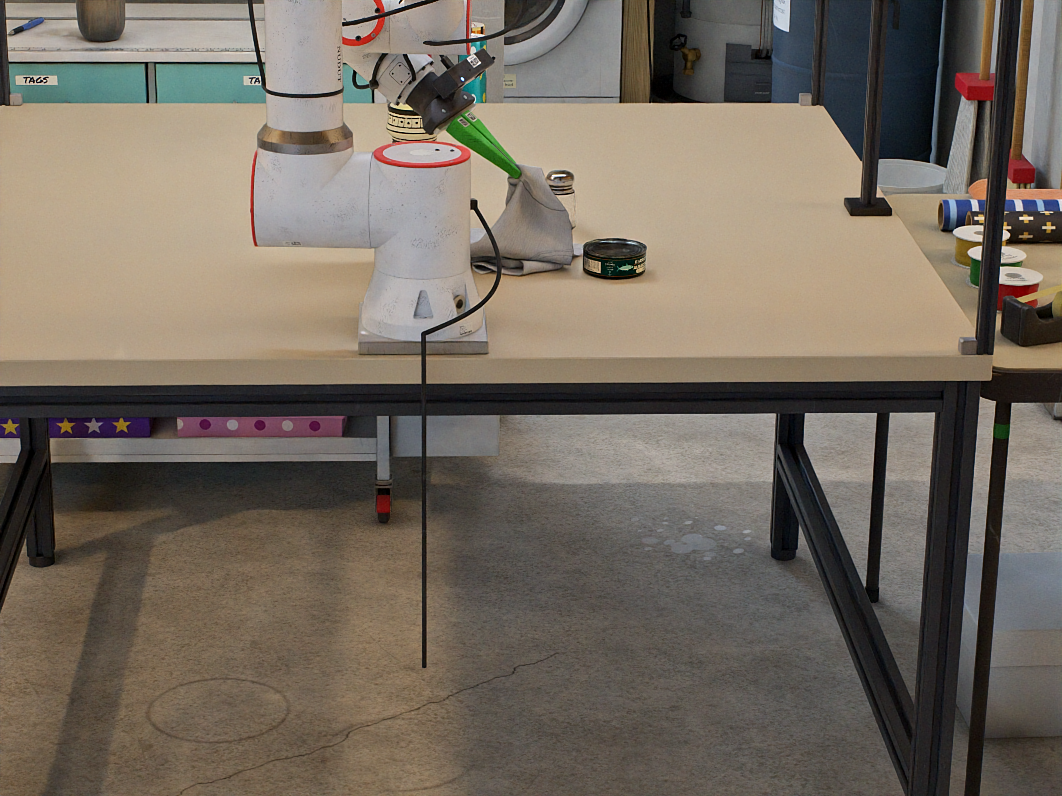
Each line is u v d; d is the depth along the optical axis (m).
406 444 4.646
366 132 4.079
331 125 3.019
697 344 3.111
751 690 4.049
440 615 4.298
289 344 3.092
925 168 6.167
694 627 4.266
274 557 4.518
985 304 3.063
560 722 3.937
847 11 6.159
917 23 6.205
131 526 4.641
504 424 5.159
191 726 3.910
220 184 3.774
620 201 3.713
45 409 3.058
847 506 4.773
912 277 3.381
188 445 4.579
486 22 4.875
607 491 4.828
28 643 4.177
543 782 3.757
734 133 4.102
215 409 3.069
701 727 3.927
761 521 4.700
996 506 3.460
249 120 4.144
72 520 4.664
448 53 3.299
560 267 3.392
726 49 7.445
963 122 5.802
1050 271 3.770
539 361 3.059
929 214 4.051
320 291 3.292
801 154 3.981
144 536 4.599
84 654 4.141
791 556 4.534
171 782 3.743
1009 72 2.968
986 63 5.744
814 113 4.236
